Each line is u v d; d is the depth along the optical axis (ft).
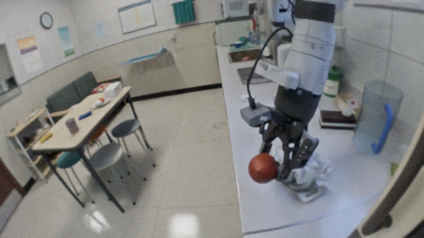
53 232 3.212
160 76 10.305
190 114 8.371
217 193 4.391
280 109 0.889
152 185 4.881
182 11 8.377
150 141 6.902
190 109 8.818
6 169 3.706
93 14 8.360
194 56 9.781
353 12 1.755
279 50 2.118
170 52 9.654
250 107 0.888
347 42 2.070
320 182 1.064
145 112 9.331
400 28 1.075
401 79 1.216
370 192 0.915
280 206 1.064
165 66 10.028
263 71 0.847
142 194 4.601
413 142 0.320
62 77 7.678
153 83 10.502
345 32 2.028
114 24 8.756
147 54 9.671
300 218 0.947
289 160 0.900
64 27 7.626
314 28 0.708
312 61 0.750
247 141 1.739
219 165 5.286
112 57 9.666
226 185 4.581
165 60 9.863
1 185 3.296
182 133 7.091
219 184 4.648
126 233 3.490
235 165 1.487
